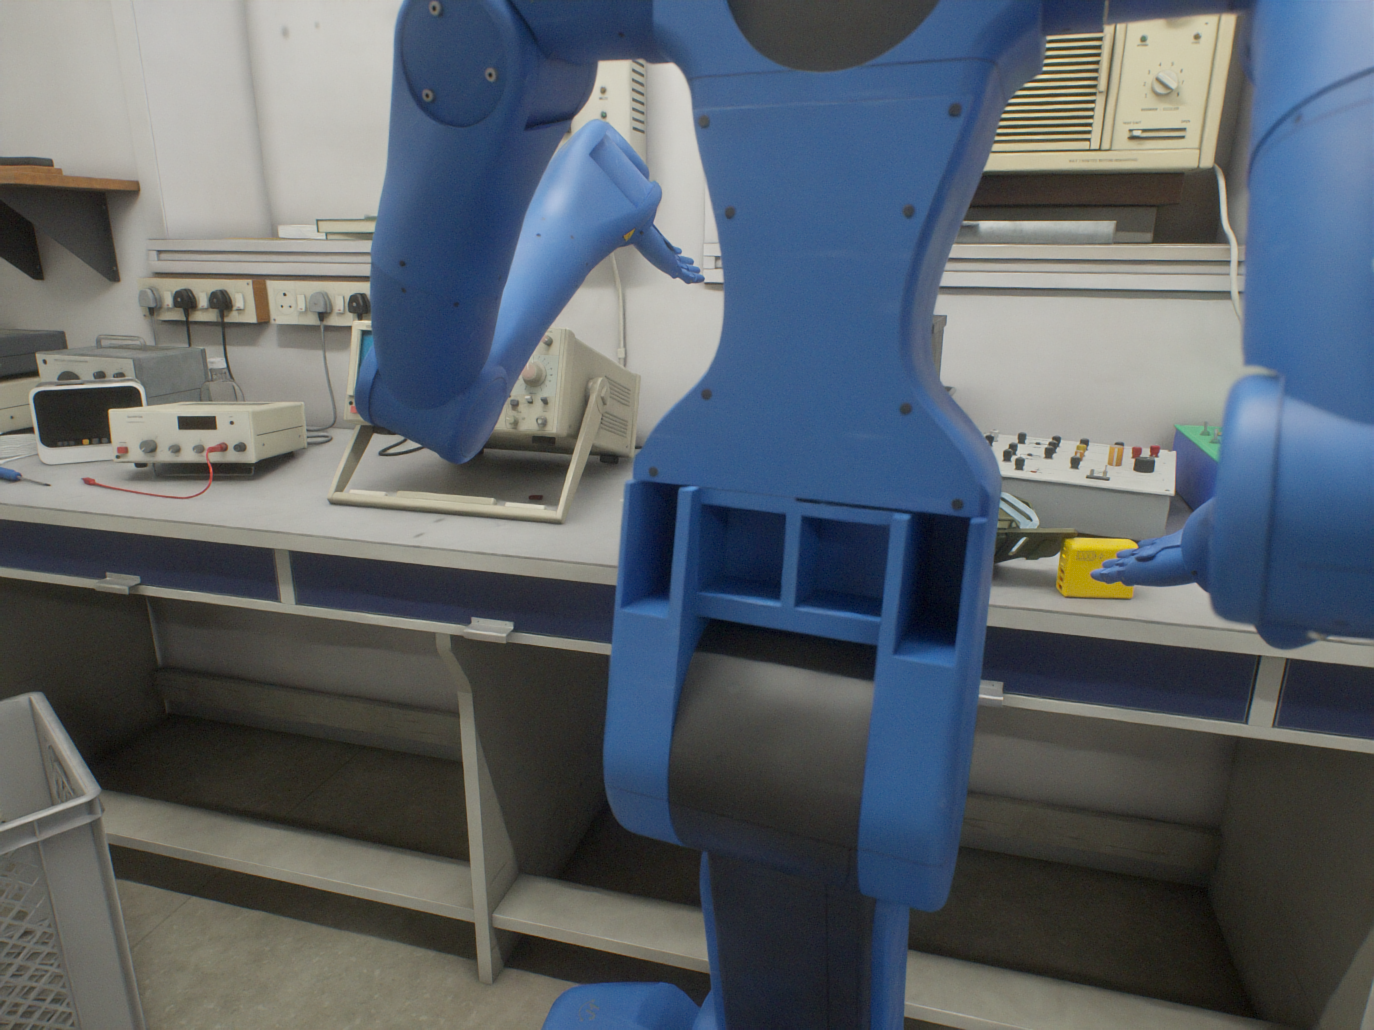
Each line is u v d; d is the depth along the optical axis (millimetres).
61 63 1781
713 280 1543
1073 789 1634
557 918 1368
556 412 1215
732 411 498
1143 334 1402
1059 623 946
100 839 1206
